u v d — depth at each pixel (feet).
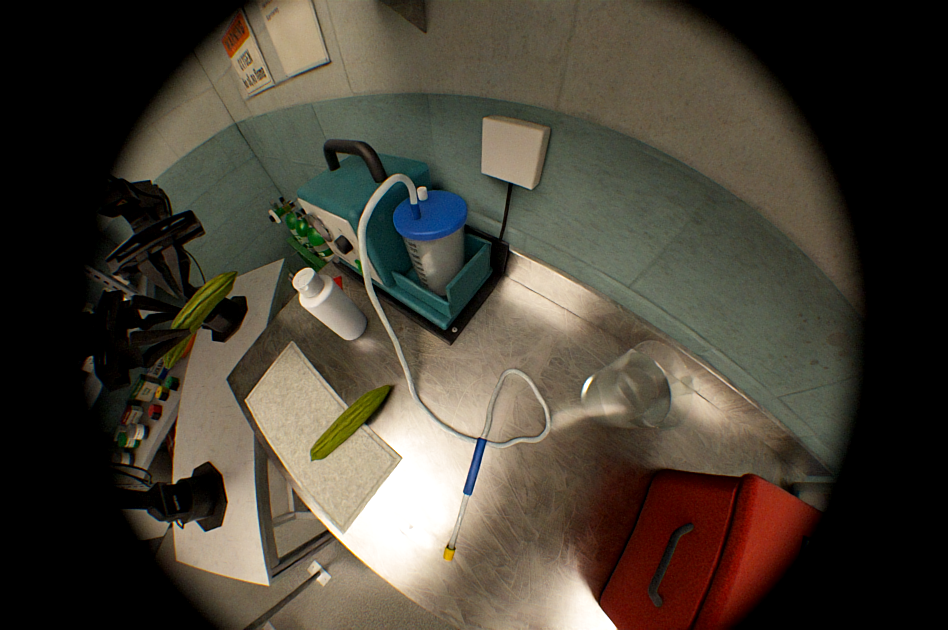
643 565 0.609
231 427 1.446
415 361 1.273
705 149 0.407
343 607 2.145
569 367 1.253
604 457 1.018
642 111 0.447
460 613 0.666
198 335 1.878
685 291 0.822
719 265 0.628
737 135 0.313
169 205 0.628
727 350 0.836
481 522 0.896
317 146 1.517
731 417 1.040
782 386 0.662
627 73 0.382
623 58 0.353
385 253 1.109
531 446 1.064
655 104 0.407
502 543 0.845
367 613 2.144
